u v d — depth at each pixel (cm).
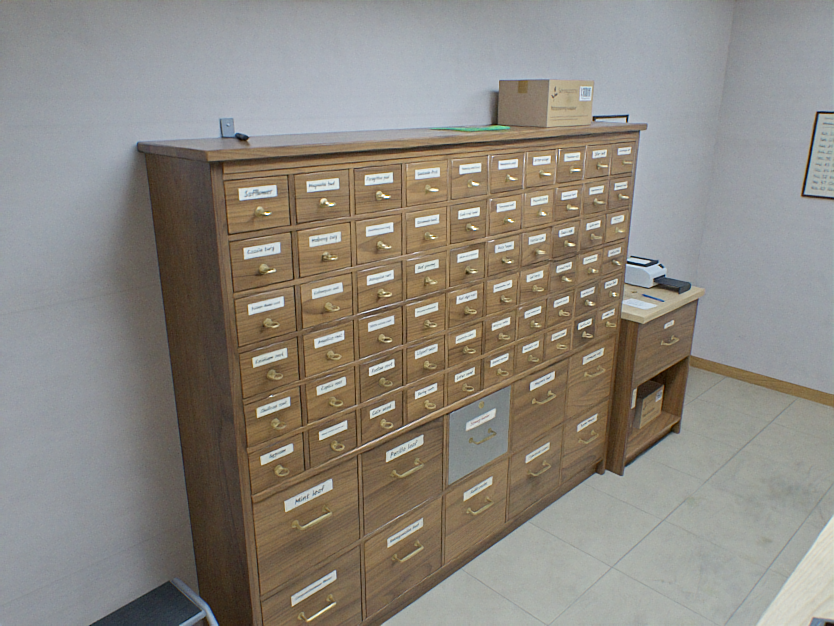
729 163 423.5
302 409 188.0
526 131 227.2
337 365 193.6
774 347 428.5
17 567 177.7
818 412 403.9
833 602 135.3
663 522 300.2
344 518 210.5
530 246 247.9
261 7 190.1
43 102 157.3
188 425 195.4
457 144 207.2
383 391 209.8
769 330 428.4
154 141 173.7
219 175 154.2
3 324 162.1
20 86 153.3
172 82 177.3
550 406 285.0
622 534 292.0
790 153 397.4
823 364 409.9
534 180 240.3
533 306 258.4
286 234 171.0
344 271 187.2
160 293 188.4
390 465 220.2
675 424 377.5
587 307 288.0
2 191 155.6
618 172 280.5
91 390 180.9
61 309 170.7
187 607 190.3
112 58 165.7
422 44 235.5
